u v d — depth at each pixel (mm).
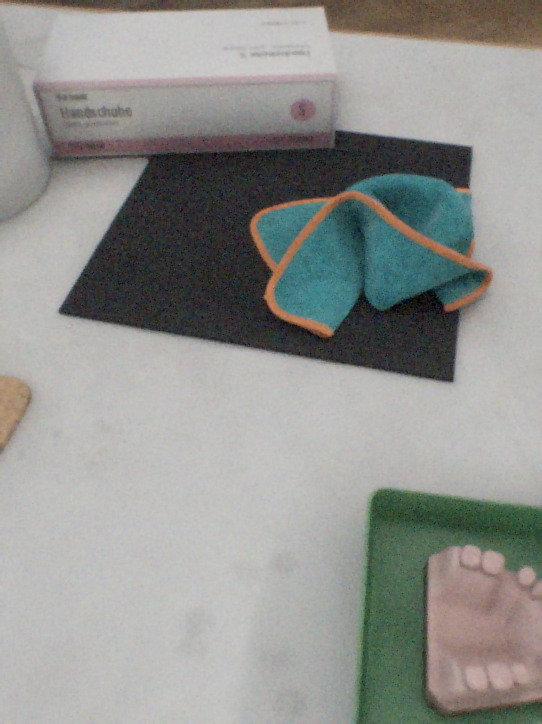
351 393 399
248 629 313
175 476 364
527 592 295
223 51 535
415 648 305
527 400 395
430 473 364
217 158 548
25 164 495
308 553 336
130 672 301
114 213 510
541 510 318
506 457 371
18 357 419
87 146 543
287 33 554
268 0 2752
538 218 503
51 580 328
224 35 552
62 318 440
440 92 620
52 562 334
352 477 363
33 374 410
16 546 340
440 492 357
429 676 282
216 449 375
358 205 435
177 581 327
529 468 366
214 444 377
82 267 471
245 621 315
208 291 450
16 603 321
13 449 376
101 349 423
